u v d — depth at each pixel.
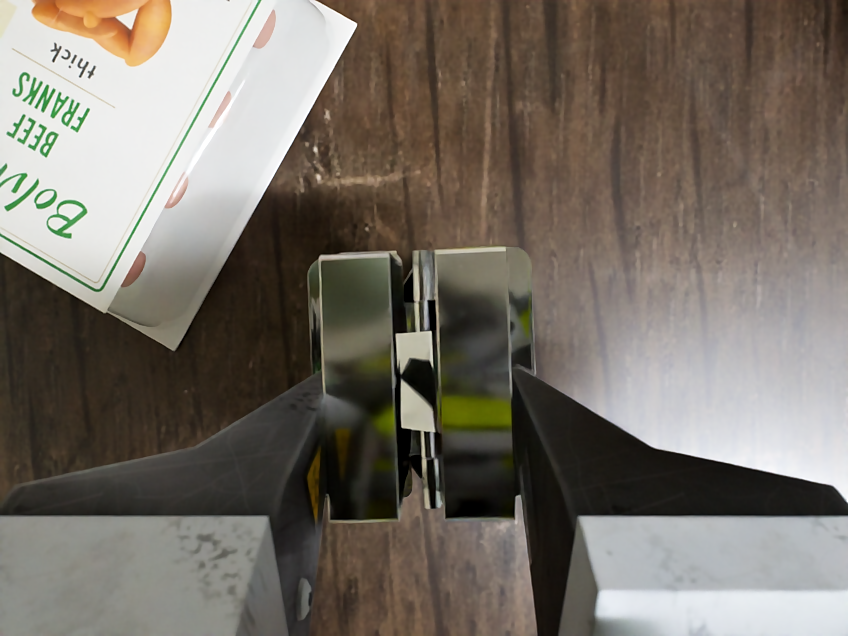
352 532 0.214
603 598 0.070
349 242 0.211
